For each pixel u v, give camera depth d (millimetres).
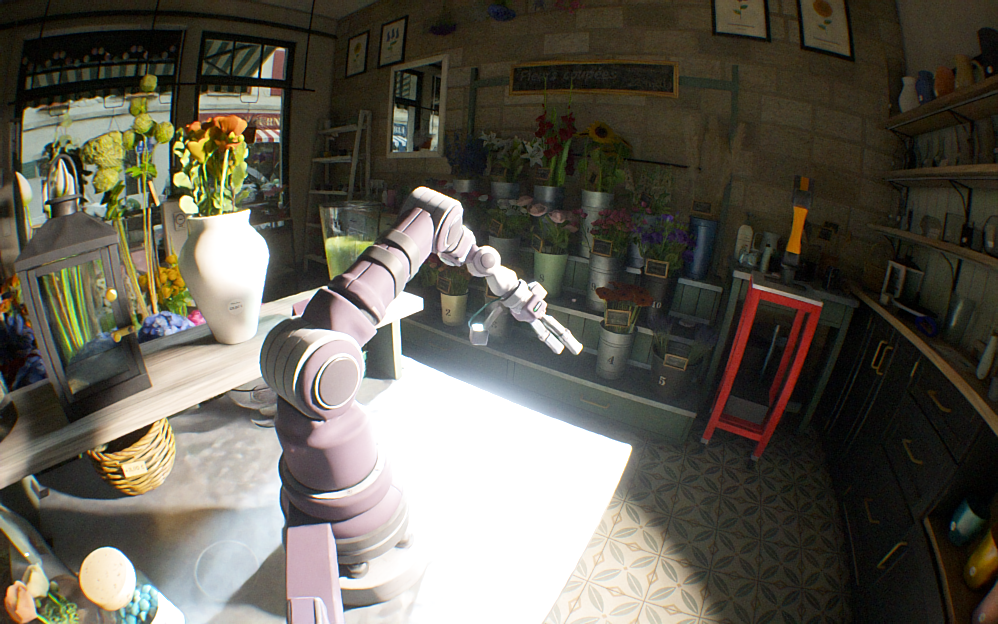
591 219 2036
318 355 225
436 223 340
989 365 324
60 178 370
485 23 2337
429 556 328
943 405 463
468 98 2590
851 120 1254
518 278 1983
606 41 1941
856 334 1220
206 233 373
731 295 1543
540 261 2023
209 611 188
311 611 150
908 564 322
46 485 185
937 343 611
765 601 653
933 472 407
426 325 2165
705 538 972
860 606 404
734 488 1184
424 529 326
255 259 420
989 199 411
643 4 1732
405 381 683
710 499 1150
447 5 2454
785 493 1090
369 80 3110
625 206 2191
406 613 259
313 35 3004
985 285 455
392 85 2921
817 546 781
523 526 384
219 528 294
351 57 3162
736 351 1259
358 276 275
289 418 235
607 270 1827
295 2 2532
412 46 2744
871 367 1002
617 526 1080
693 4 1568
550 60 2177
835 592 560
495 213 2210
